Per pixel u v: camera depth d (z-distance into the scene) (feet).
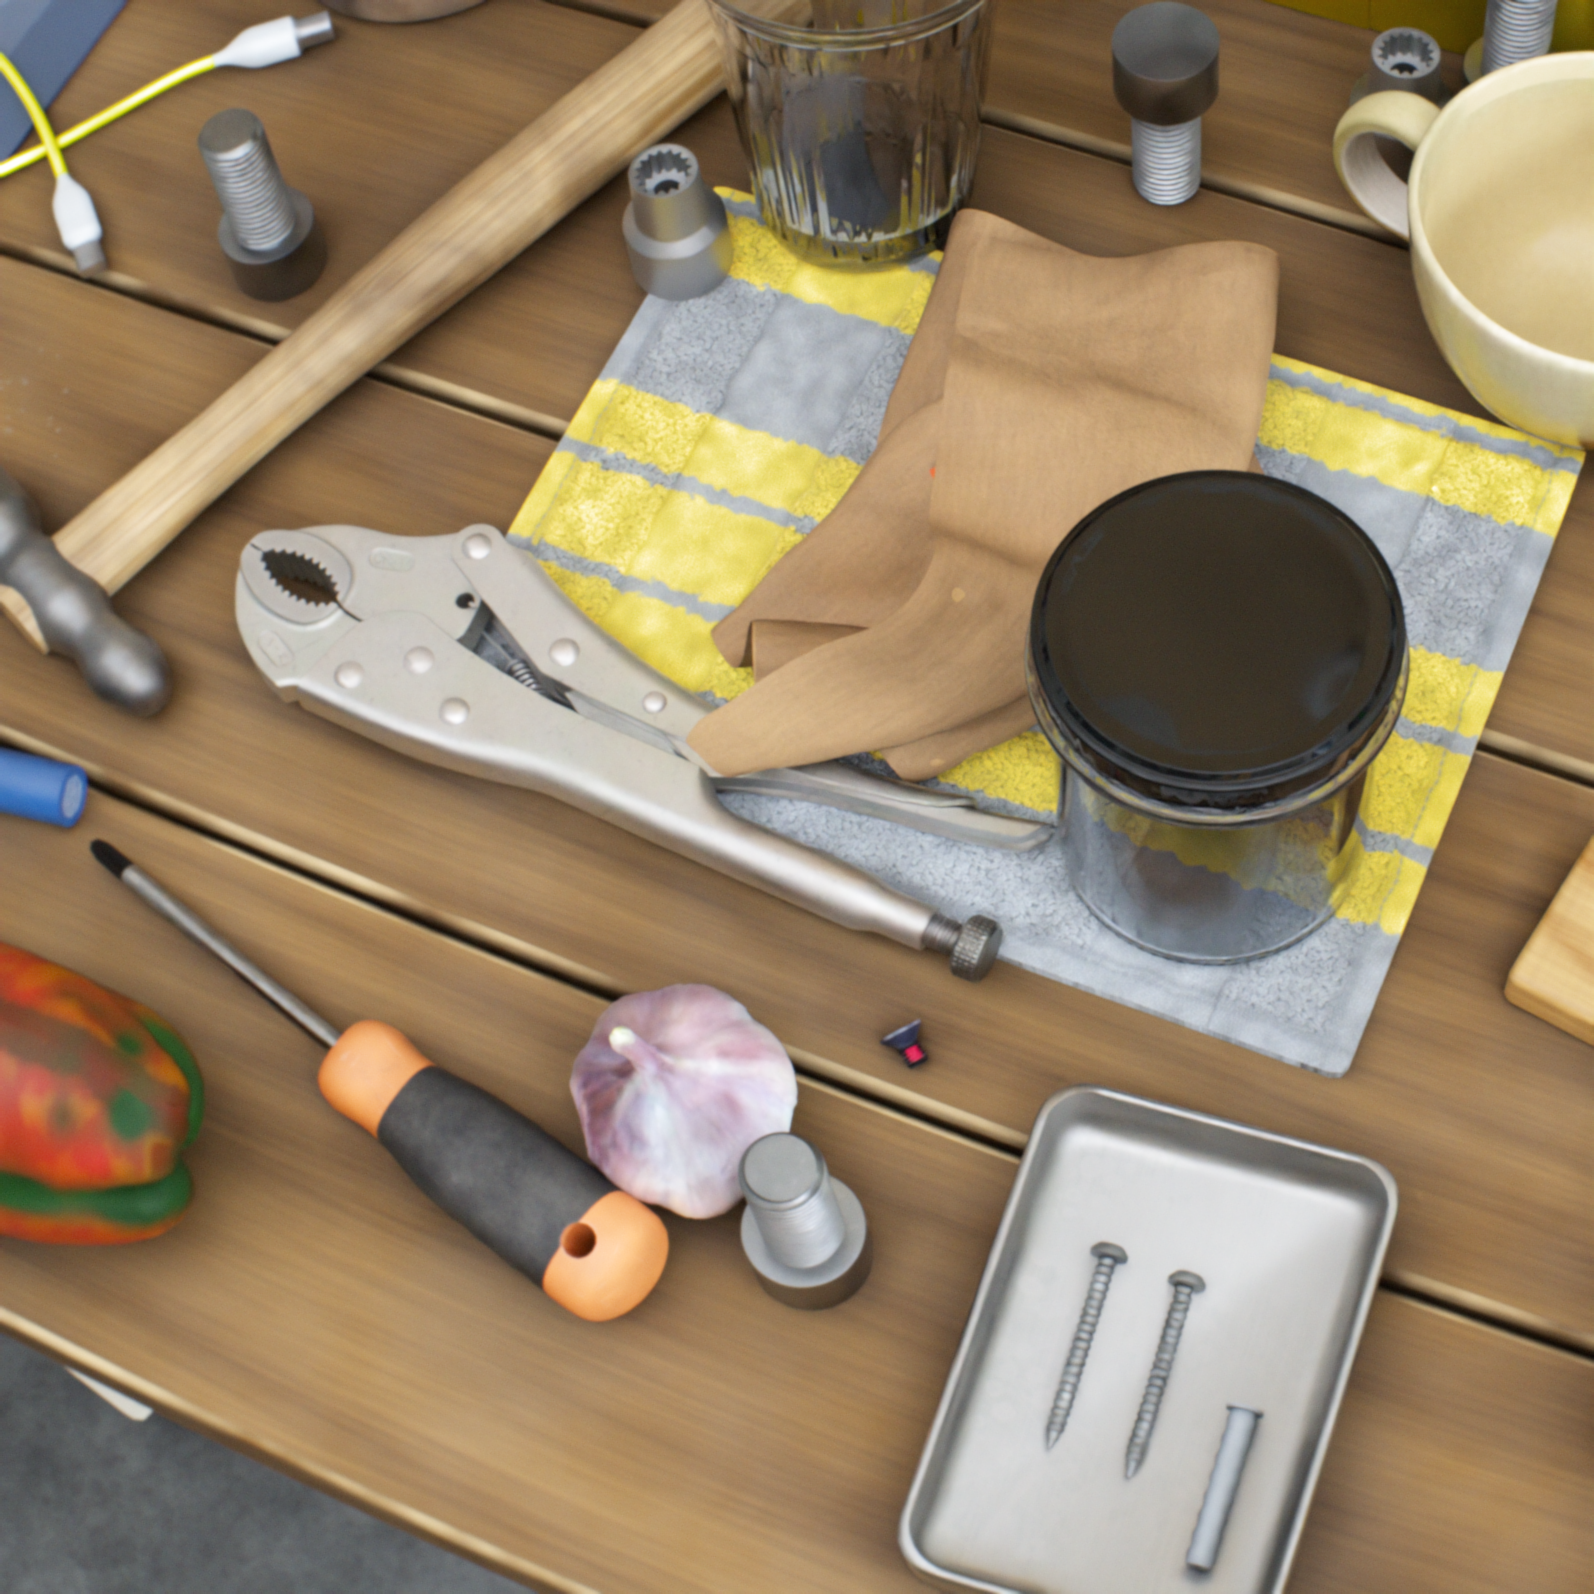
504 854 2.547
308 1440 2.283
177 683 2.640
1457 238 2.727
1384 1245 2.281
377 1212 2.383
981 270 2.695
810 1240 2.237
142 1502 5.150
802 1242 2.237
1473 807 2.550
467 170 2.928
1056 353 2.630
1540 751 2.578
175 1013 2.475
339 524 2.721
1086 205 2.883
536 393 2.788
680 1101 2.287
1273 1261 2.341
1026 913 2.495
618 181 2.914
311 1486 2.360
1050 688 2.191
